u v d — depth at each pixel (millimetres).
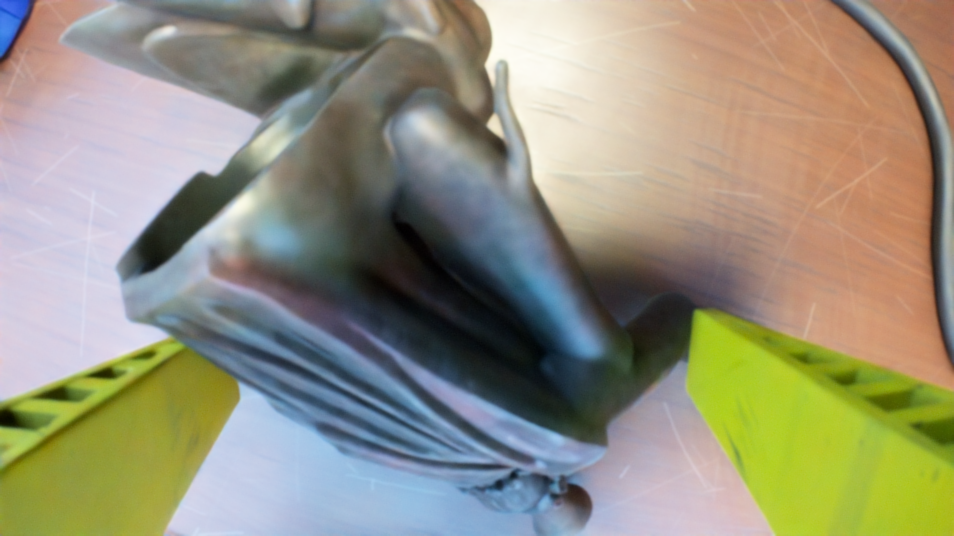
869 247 125
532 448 82
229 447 135
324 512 137
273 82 92
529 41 120
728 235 126
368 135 74
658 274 127
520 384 80
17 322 132
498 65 69
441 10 83
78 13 119
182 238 87
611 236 126
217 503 138
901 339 129
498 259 83
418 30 83
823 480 60
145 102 123
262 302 64
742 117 122
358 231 73
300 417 88
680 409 132
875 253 126
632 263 127
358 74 77
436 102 74
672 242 126
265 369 76
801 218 125
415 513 137
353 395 78
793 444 67
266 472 136
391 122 76
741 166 123
